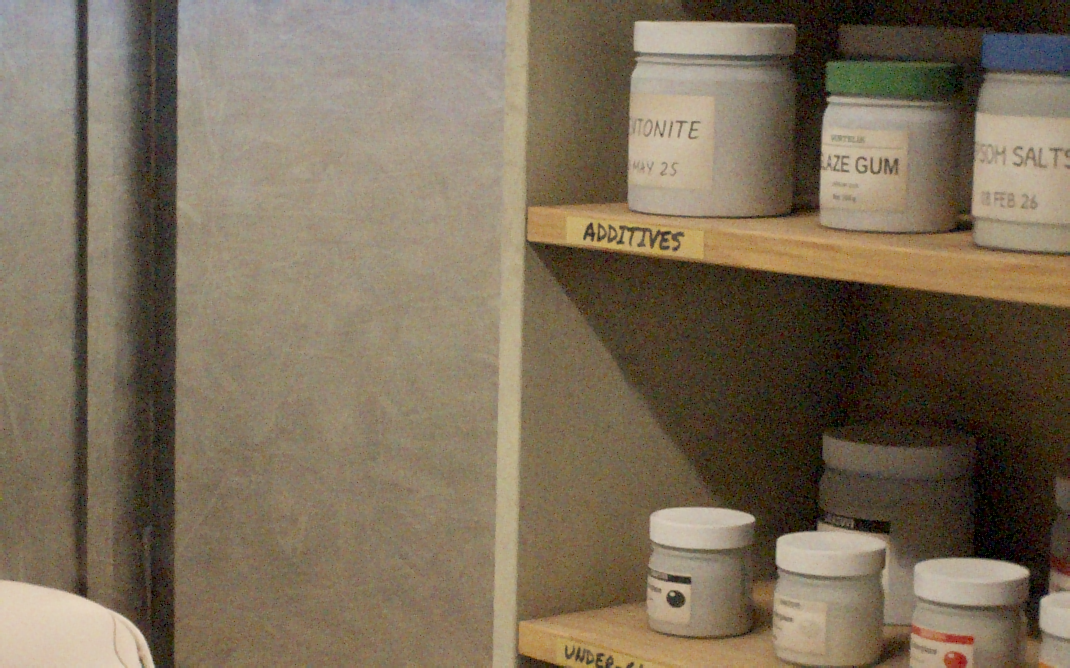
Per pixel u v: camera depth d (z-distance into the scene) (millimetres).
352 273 2840
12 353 2668
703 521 1669
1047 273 1384
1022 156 1430
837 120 1544
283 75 2764
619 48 1700
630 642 1652
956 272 1427
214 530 2778
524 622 1699
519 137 1666
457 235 2912
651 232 1590
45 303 2684
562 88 1676
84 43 2671
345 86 2808
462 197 2910
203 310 2741
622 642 1652
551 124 1674
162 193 2727
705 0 1739
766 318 1803
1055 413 1732
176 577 2758
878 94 1530
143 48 2719
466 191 2912
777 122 1618
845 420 1860
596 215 1625
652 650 1633
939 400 1800
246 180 2752
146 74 2724
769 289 1802
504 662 1710
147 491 2787
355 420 2863
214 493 2773
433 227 2893
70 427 2717
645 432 1749
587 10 1681
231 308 2759
